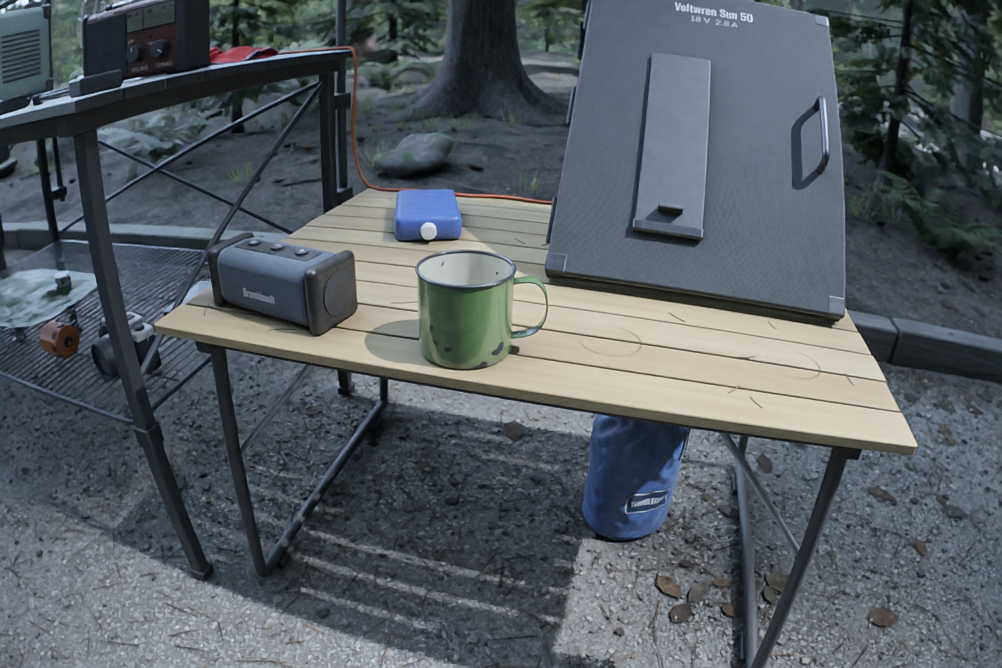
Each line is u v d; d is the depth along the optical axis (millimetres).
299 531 948
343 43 1005
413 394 1328
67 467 998
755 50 730
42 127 501
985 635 718
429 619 817
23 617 667
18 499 890
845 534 971
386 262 757
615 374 544
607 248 699
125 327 624
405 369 537
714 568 916
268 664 713
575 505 1047
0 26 736
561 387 522
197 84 658
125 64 643
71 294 1013
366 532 962
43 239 2094
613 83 745
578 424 1259
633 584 890
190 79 608
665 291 695
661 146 709
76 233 2024
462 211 960
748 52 730
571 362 563
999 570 840
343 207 971
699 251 683
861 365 579
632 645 787
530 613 838
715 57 735
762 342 613
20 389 1214
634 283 688
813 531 559
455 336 521
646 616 834
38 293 1012
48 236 2077
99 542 848
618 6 773
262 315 620
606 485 924
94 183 531
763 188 687
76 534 847
